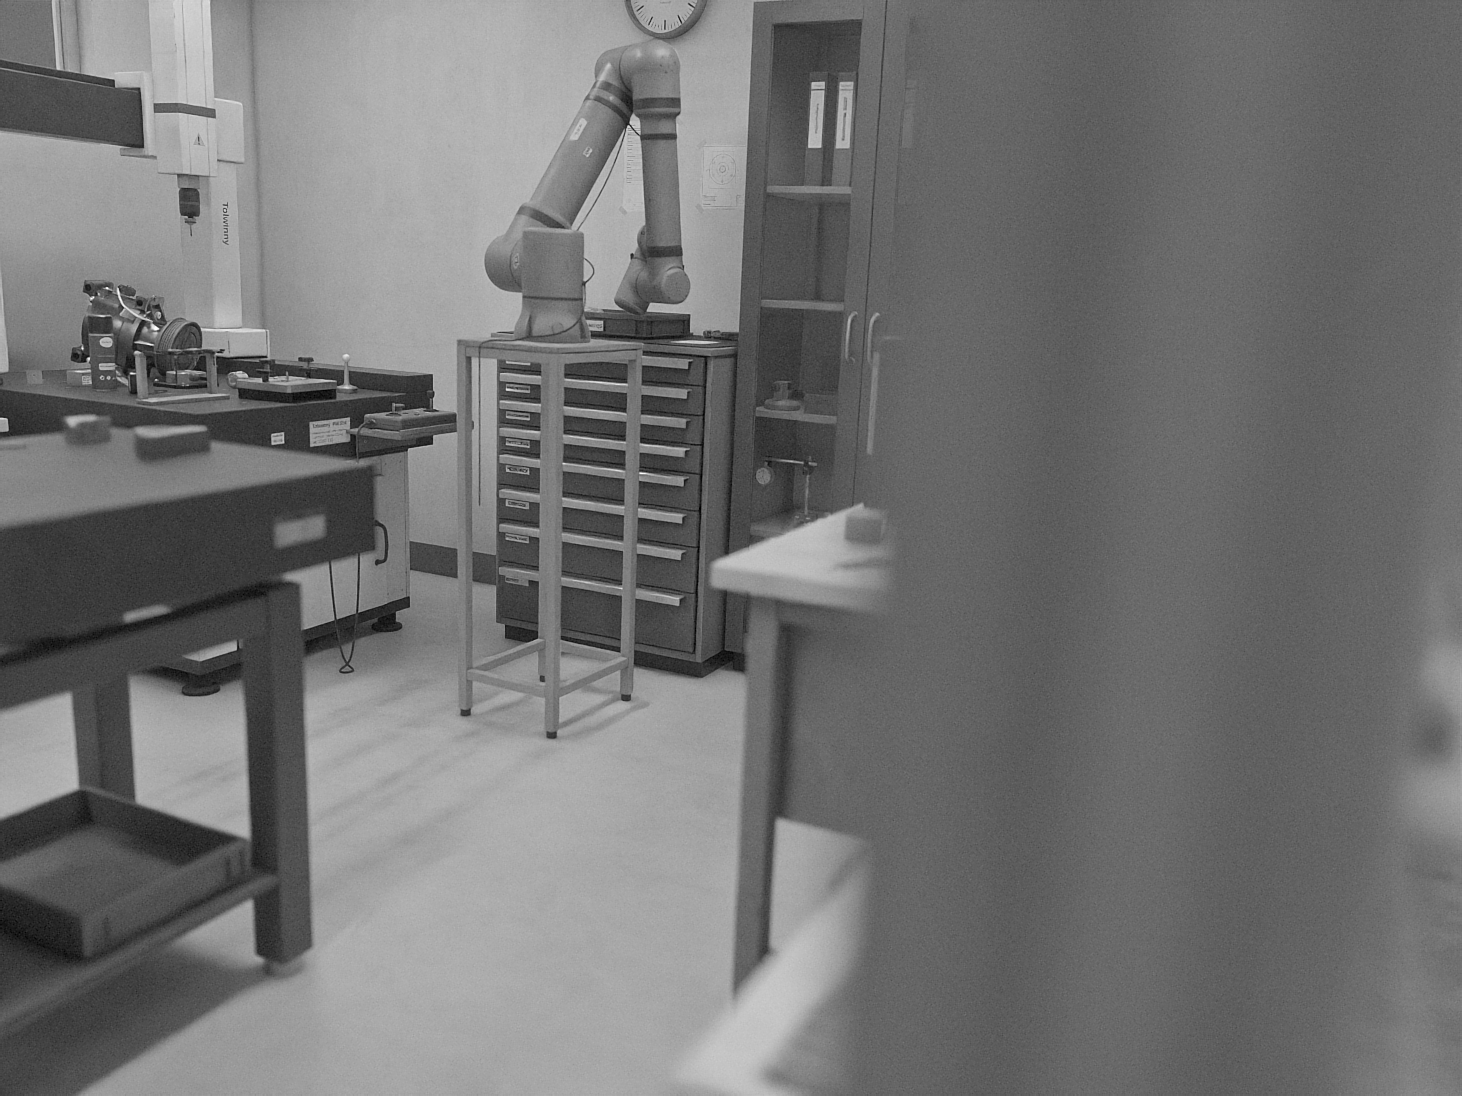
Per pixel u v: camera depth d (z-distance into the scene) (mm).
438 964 2175
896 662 269
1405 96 210
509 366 3820
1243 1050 251
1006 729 261
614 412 3647
